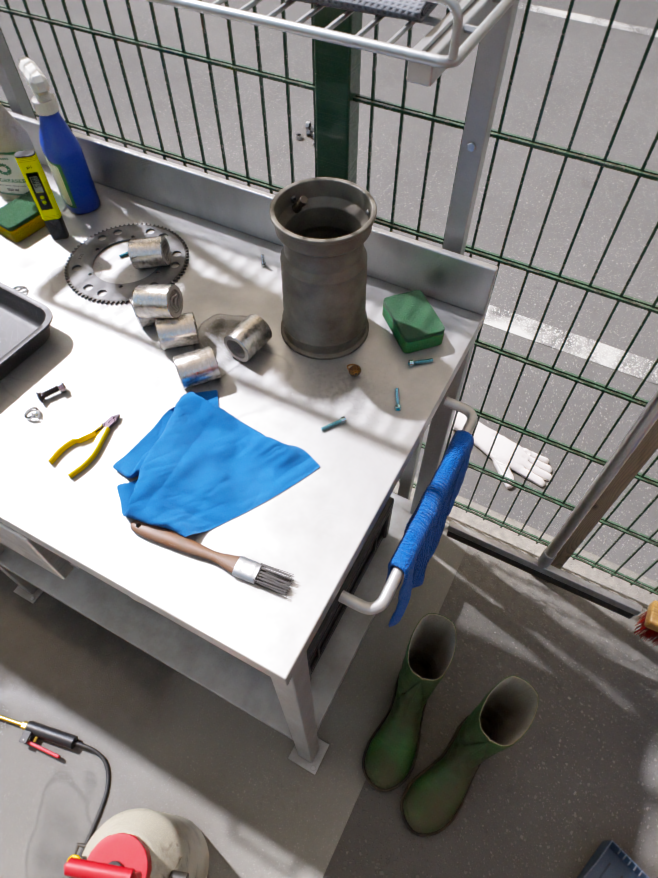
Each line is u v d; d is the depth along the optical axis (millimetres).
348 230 828
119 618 1315
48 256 1028
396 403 839
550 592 1578
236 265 1013
